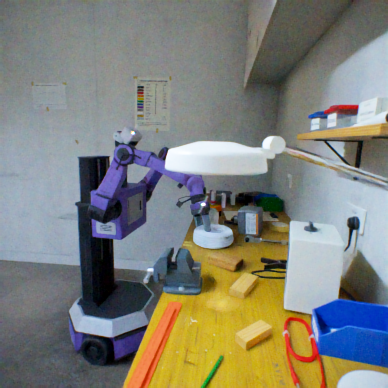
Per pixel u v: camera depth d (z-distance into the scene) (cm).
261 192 218.0
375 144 75.5
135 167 238.6
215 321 65.8
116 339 140.2
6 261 262.7
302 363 53.9
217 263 94.8
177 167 28.4
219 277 87.6
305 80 145.6
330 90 110.0
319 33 120.2
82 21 221.3
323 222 110.7
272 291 80.2
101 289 157.9
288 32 120.1
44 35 225.9
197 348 57.0
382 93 73.4
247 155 27.5
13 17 225.7
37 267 252.6
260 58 157.2
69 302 200.0
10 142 244.9
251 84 218.2
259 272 92.0
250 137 225.4
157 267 77.4
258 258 103.3
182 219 243.0
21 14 224.7
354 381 47.9
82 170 142.8
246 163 27.4
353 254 84.9
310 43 132.1
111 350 144.7
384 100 54.7
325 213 109.1
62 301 201.0
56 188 248.6
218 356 55.0
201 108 224.9
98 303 155.1
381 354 53.2
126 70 224.9
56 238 257.5
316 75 128.1
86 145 239.1
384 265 68.8
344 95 96.8
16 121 241.0
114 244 253.2
